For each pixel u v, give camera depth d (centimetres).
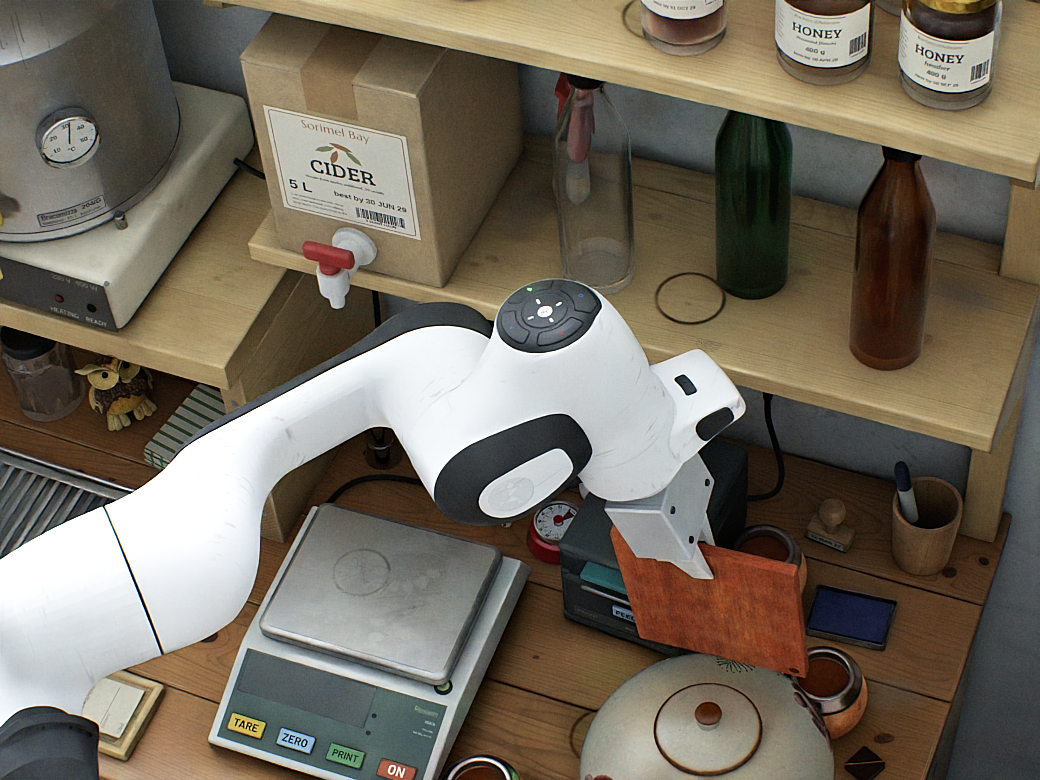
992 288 181.1
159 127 194.7
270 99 174.5
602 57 155.9
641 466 147.3
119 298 192.7
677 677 181.5
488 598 203.9
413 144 171.9
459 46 160.2
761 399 217.0
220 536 136.9
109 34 181.5
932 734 197.8
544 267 186.1
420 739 195.7
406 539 206.5
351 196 180.1
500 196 192.3
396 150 173.2
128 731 203.2
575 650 207.1
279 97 173.8
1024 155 146.4
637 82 155.8
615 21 158.4
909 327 178.8
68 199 190.5
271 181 183.0
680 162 195.0
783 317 180.5
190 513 136.9
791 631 169.7
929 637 205.1
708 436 150.0
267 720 199.1
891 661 203.6
